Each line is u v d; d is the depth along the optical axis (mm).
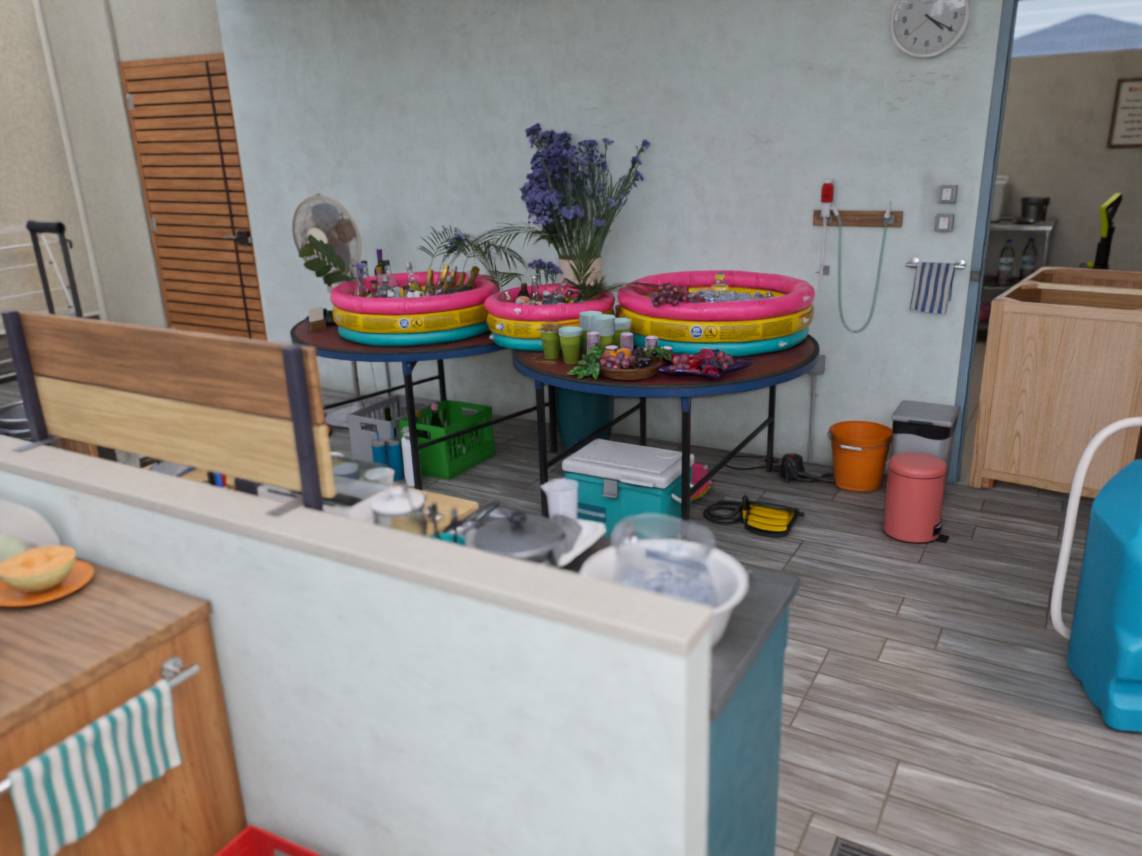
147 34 6018
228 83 5765
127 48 6152
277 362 1730
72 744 1571
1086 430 3823
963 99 3724
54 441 2383
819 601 3257
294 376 1680
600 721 1406
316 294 5910
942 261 3947
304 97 5461
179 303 6670
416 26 4920
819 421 4445
